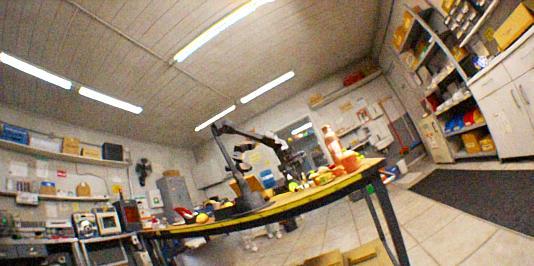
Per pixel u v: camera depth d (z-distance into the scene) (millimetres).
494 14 459
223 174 4289
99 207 1440
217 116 3569
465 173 1037
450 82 1472
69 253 723
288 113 4102
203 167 4196
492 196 469
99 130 2218
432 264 472
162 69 1956
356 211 2314
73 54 997
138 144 3084
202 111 3272
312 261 911
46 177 939
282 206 585
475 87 807
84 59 1143
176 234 747
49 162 1070
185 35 1696
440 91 1758
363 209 2231
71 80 1183
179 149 4290
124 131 2641
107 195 1754
